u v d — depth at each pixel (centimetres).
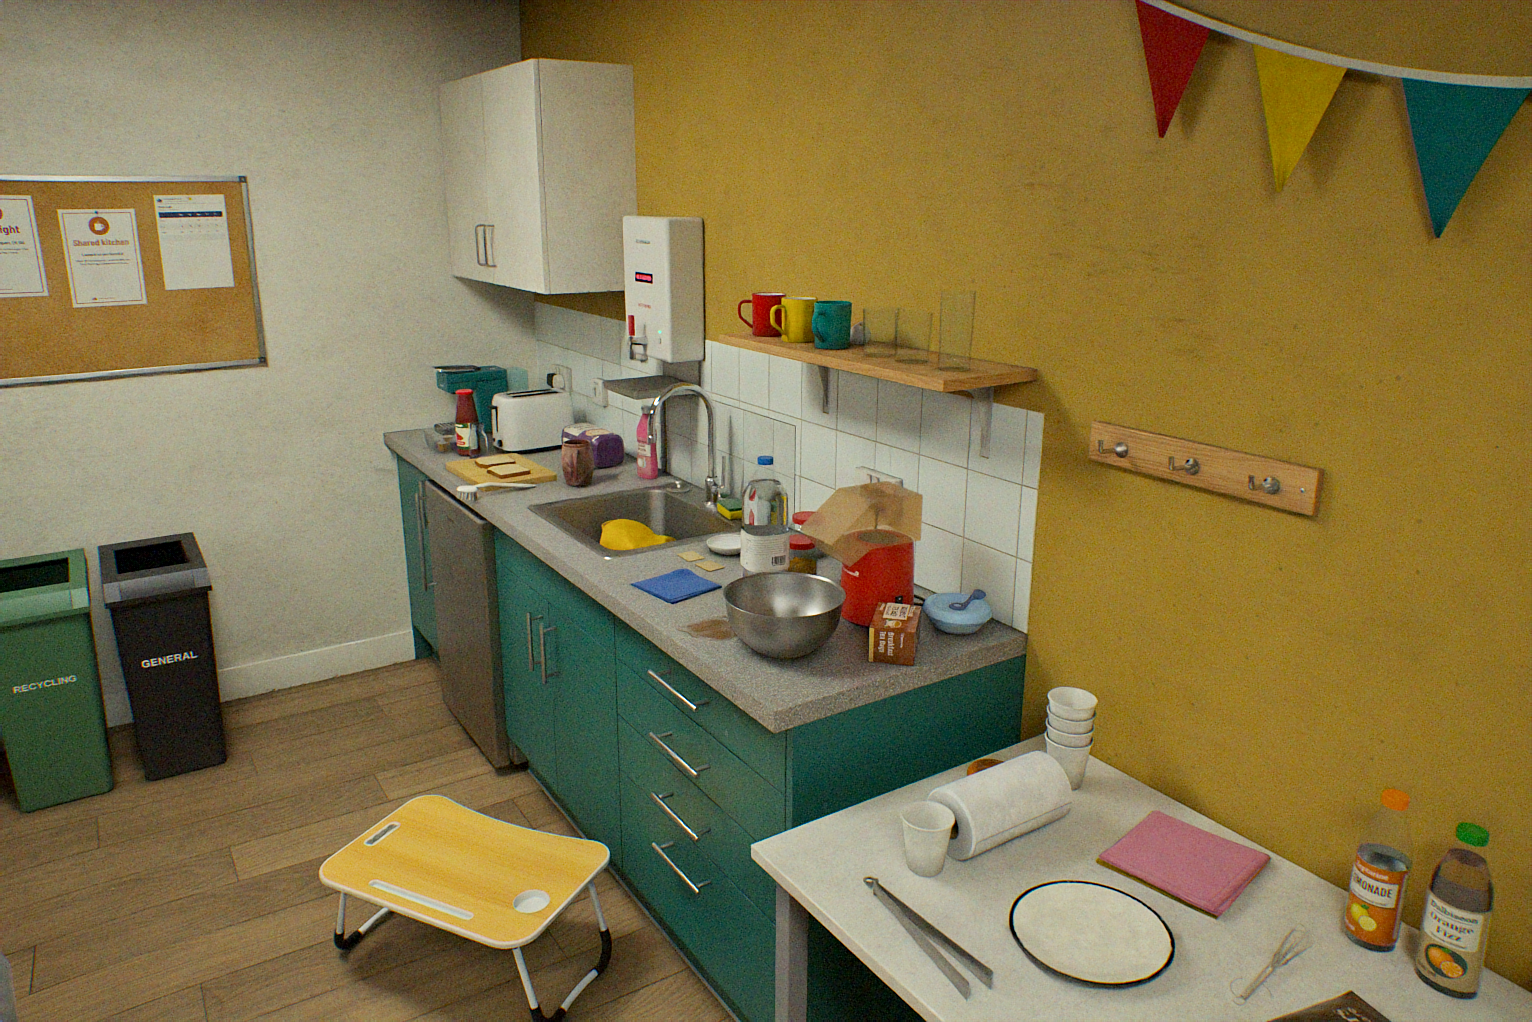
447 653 358.4
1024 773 172.6
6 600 296.3
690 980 246.2
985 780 170.0
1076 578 199.8
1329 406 154.3
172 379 349.5
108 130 324.1
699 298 299.7
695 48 286.6
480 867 243.6
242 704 378.5
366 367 383.0
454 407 403.9
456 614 341.9
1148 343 179.1
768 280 272.7
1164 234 173.6
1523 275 131.1
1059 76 186.7
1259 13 154.4
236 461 366.1
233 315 354.1
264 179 351.1
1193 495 176.0
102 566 323.9
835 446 257.5
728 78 275.1
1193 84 165.2
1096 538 194.4
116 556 349.2
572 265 321.2
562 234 317.3
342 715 371.2
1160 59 166.0
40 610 298.6
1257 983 140.0
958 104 208.1
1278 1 151.8
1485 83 129.4
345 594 397.3
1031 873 165.3
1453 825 147.5
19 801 309.4
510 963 251.3
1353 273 148.6
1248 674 171.9
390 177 372.9
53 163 318.5
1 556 333.7
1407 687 150.2
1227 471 167.9
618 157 321.5
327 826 305.6
